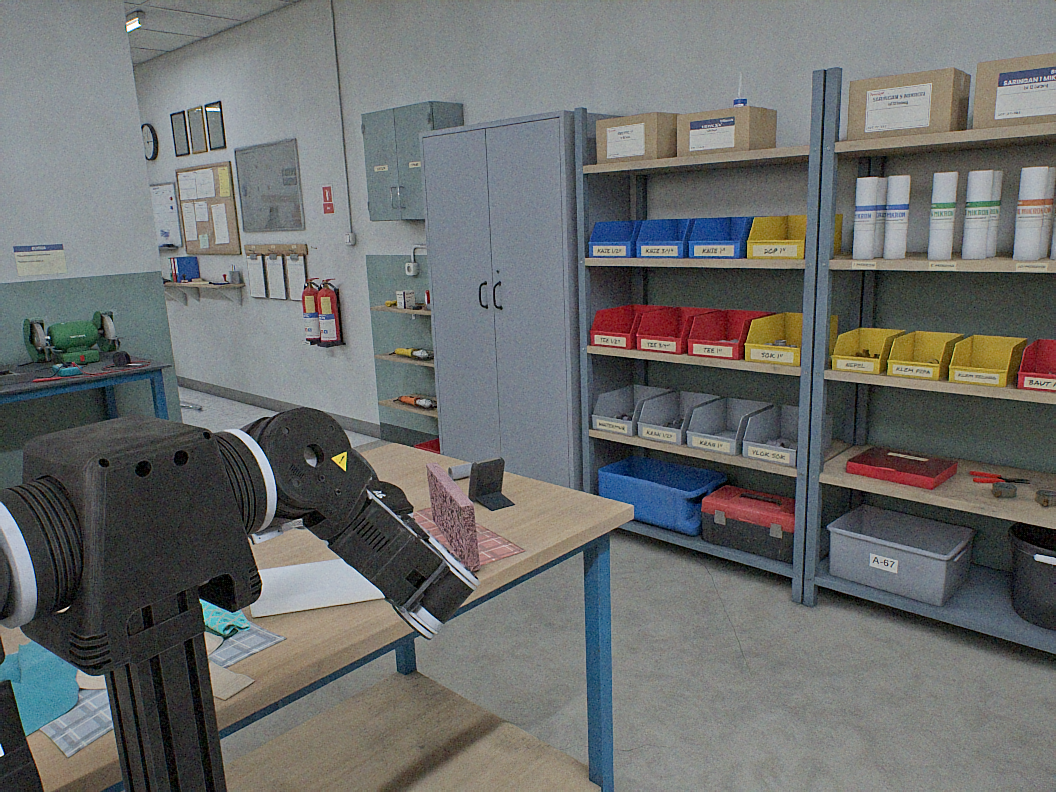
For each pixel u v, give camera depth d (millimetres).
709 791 1943
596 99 3551
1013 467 2679
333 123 4908
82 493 563
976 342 2517
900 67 2688
